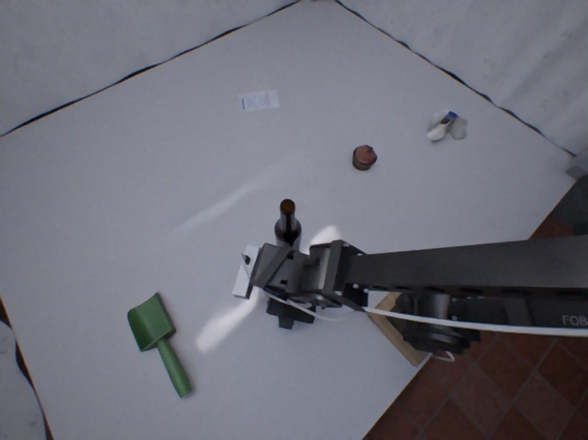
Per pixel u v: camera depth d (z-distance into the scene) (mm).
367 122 749
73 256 564
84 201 620
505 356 1199
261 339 505
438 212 632
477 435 1074
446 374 1163
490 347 1214
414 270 212
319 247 309
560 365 1190
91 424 444
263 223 608
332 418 456
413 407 1108
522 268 157
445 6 748
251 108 760
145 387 468
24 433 409
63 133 704
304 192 646
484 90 802
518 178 681
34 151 677
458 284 181
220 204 626
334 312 530
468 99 800
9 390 429
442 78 837
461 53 792
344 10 984
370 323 523
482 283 170
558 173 691
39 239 578
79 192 630
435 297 357
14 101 673
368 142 718
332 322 522
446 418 1095
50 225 593
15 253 564
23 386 453
